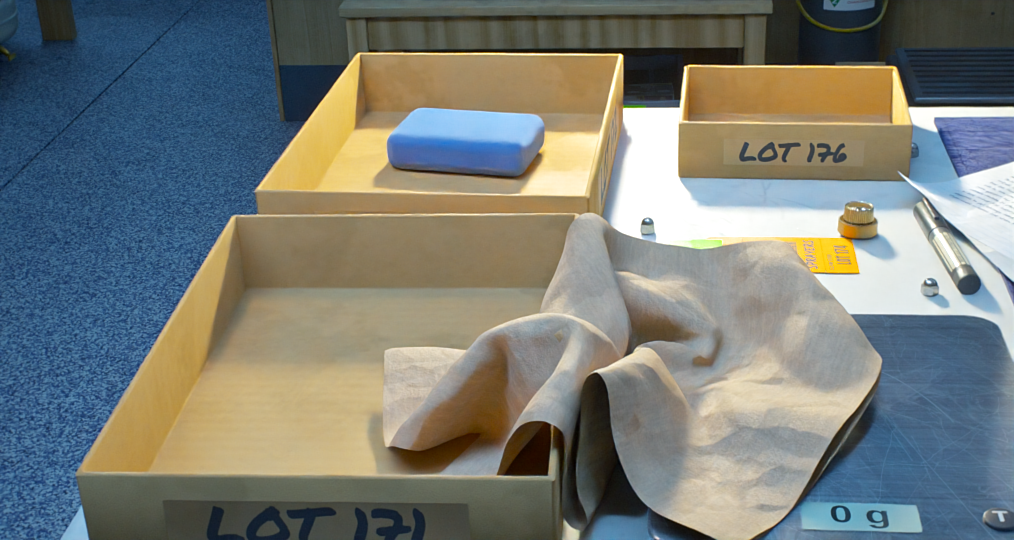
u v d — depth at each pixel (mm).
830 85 1349
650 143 1327
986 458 818
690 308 921
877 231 1143
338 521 770
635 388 804
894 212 1173
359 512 767
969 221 1136
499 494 756
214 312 1009
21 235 3017
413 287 1076
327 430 908
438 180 1259
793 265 915
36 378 2486
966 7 3279
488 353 849
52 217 3094
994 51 2844
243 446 896
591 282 899
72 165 3356
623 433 784
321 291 1079
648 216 1185
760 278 923
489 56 1377
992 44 3309
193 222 3042
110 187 3229
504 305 1048
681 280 948
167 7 4501
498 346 849
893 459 821
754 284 926
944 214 1135
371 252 1067
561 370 796
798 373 866
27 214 3113
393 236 1060
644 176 1259
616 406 782
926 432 844
